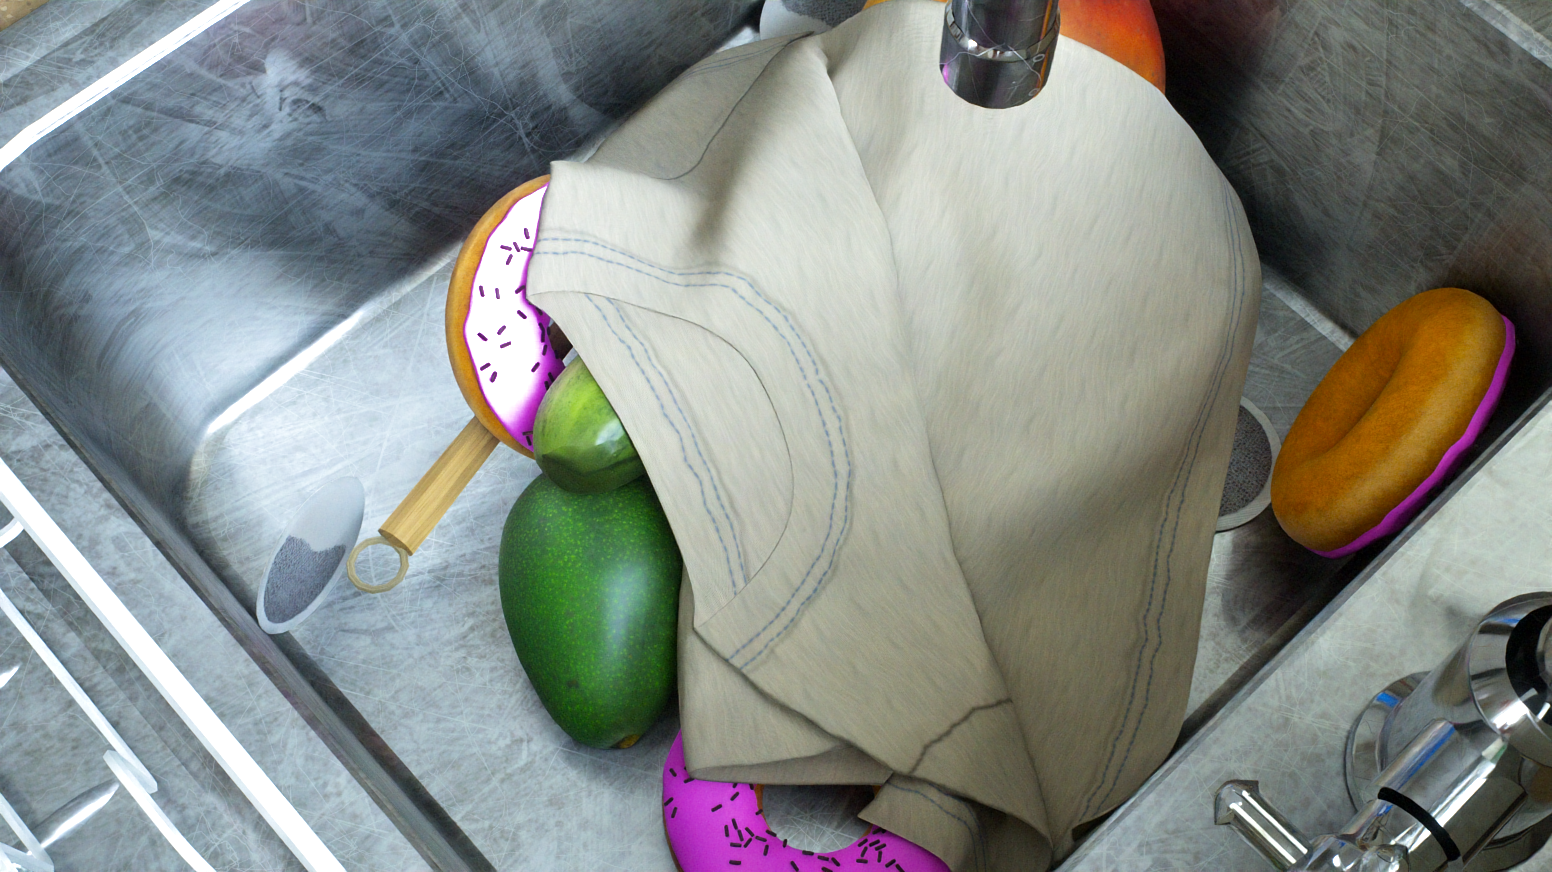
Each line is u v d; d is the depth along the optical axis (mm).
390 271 735
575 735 633
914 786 616
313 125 649
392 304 738
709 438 625
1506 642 410
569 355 729
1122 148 653
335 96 647
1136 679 671
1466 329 621
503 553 643
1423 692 445
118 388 651
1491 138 618
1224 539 698
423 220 728
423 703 668
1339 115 665
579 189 643
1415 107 635
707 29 779
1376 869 385
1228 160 725
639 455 614
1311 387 725
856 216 636
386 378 724
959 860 610
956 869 609
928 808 611
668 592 631
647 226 654
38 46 577
